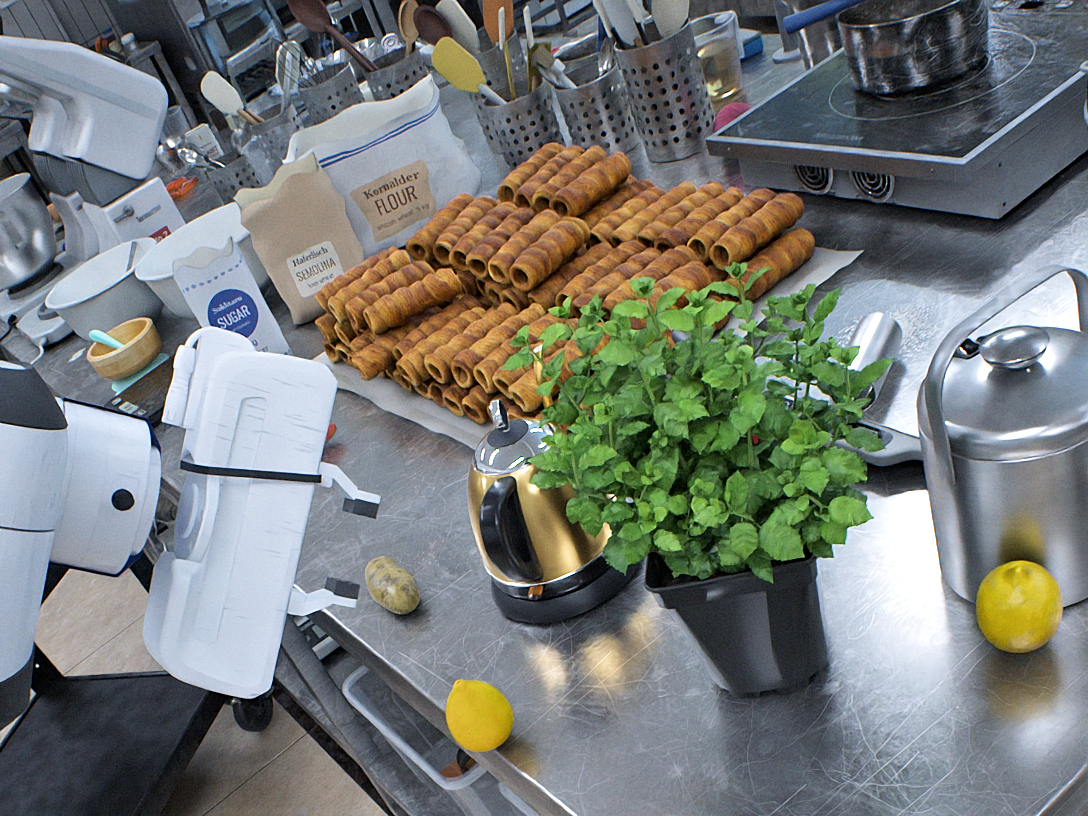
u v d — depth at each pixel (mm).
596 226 1516
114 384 2007
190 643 661
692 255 1376
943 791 816
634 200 1531
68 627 3289
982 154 1244
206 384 637
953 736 845
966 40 1368
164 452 1726
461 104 2451
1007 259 1260
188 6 4597
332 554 1341
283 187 1719
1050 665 857
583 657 1056
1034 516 828
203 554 647
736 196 1441
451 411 1452
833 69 1558
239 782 2512
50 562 623
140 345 1931
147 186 2295
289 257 1799
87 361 2165
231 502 656
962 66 1388
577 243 1454
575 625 1092
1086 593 879
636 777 932
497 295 1534
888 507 1046
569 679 1043
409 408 1521
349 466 1476
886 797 830
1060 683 842
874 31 1373
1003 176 1278
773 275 1374
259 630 680
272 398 650
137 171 2278
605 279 1392
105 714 2529
